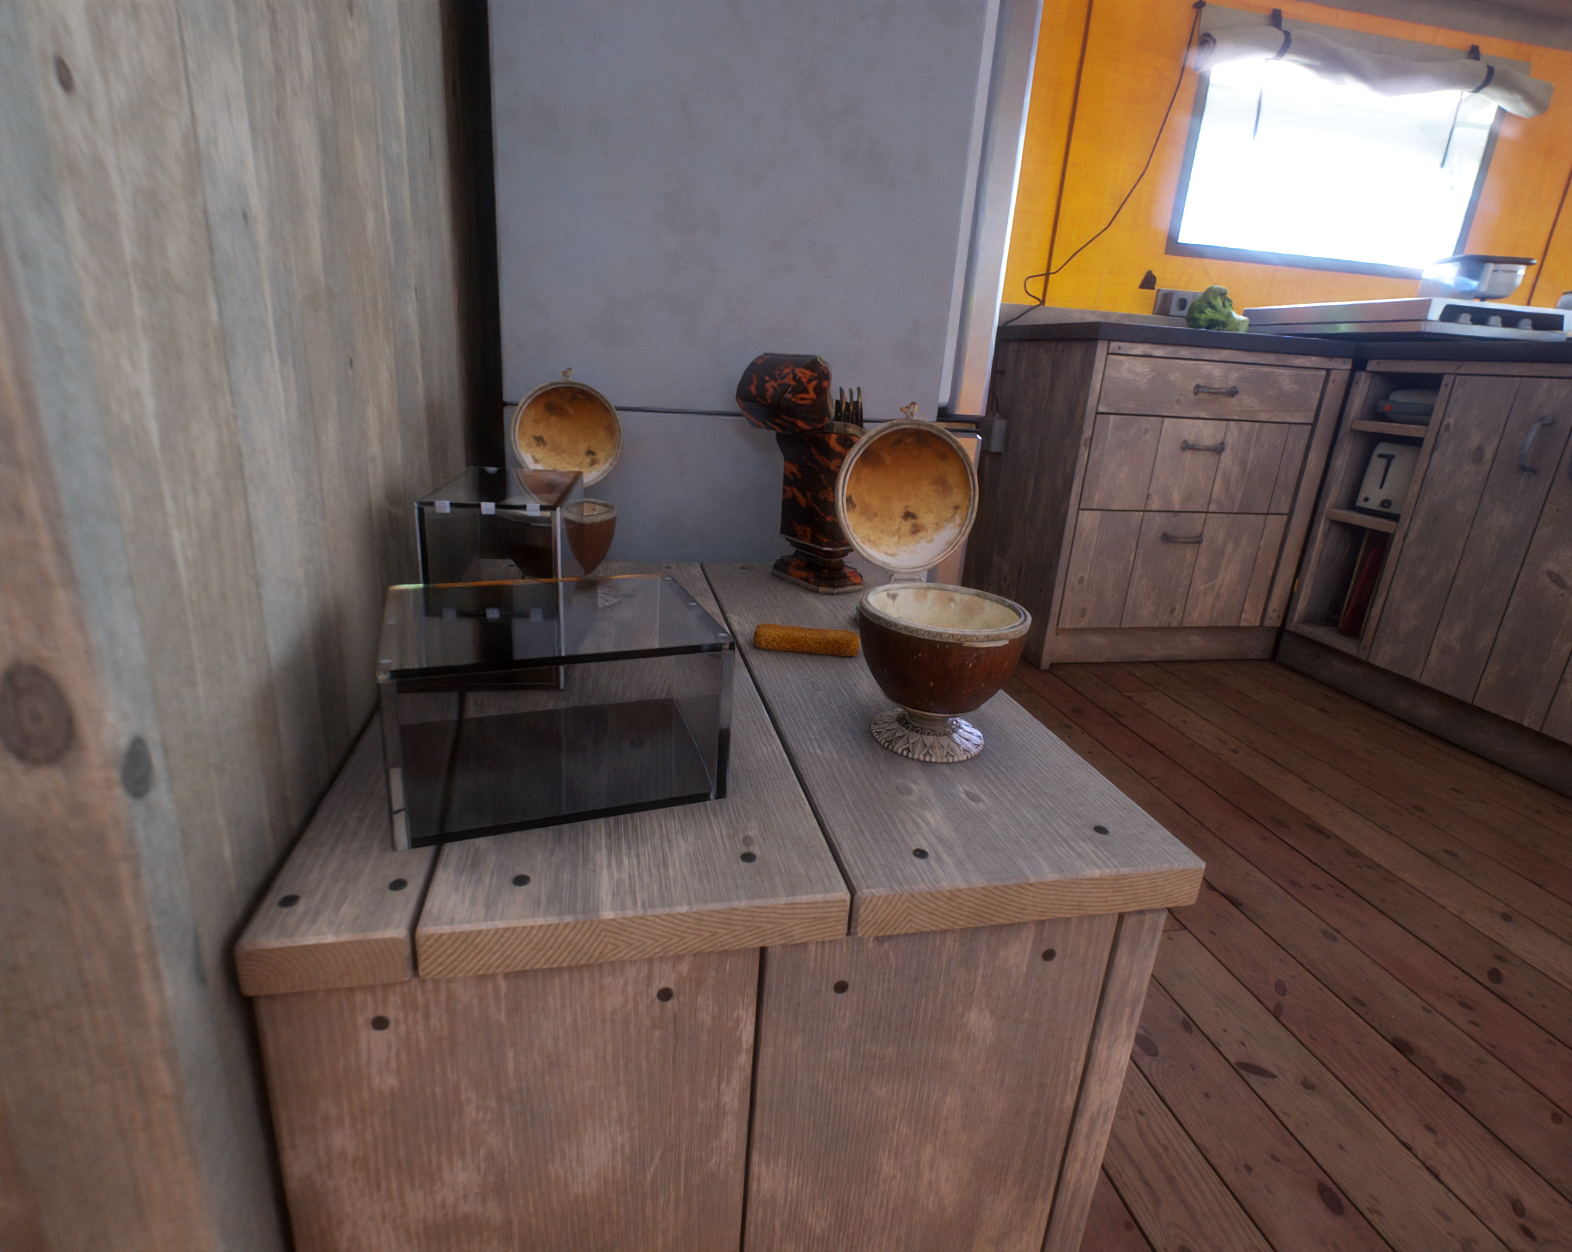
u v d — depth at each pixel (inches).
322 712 17.15
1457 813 62.24
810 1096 16.37
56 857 9.96
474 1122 14.84
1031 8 33.80
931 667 18.37
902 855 15.85
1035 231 95.53
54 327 8.65
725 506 37.93
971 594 21.47
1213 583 87.59
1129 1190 31.73
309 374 16.53
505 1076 14.66
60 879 10.06
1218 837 57.02
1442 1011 42.06
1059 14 88.50
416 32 26.30
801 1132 16.64
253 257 13.80
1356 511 84.75
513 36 30.49
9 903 10.03
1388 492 80.46
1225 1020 40.53
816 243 35.06
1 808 9.65
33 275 8.33
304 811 16.09
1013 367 91.78
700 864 15.17
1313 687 86.70
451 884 14.18
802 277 35.39
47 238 8.54
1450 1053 39.38
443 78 30.87
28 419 8.47
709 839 15.97
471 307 37.41
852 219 35.06
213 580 12.36
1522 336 78.62
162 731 10.90
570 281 33.54
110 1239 11.88
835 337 36.50
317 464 16.90
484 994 14.01
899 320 36.85
